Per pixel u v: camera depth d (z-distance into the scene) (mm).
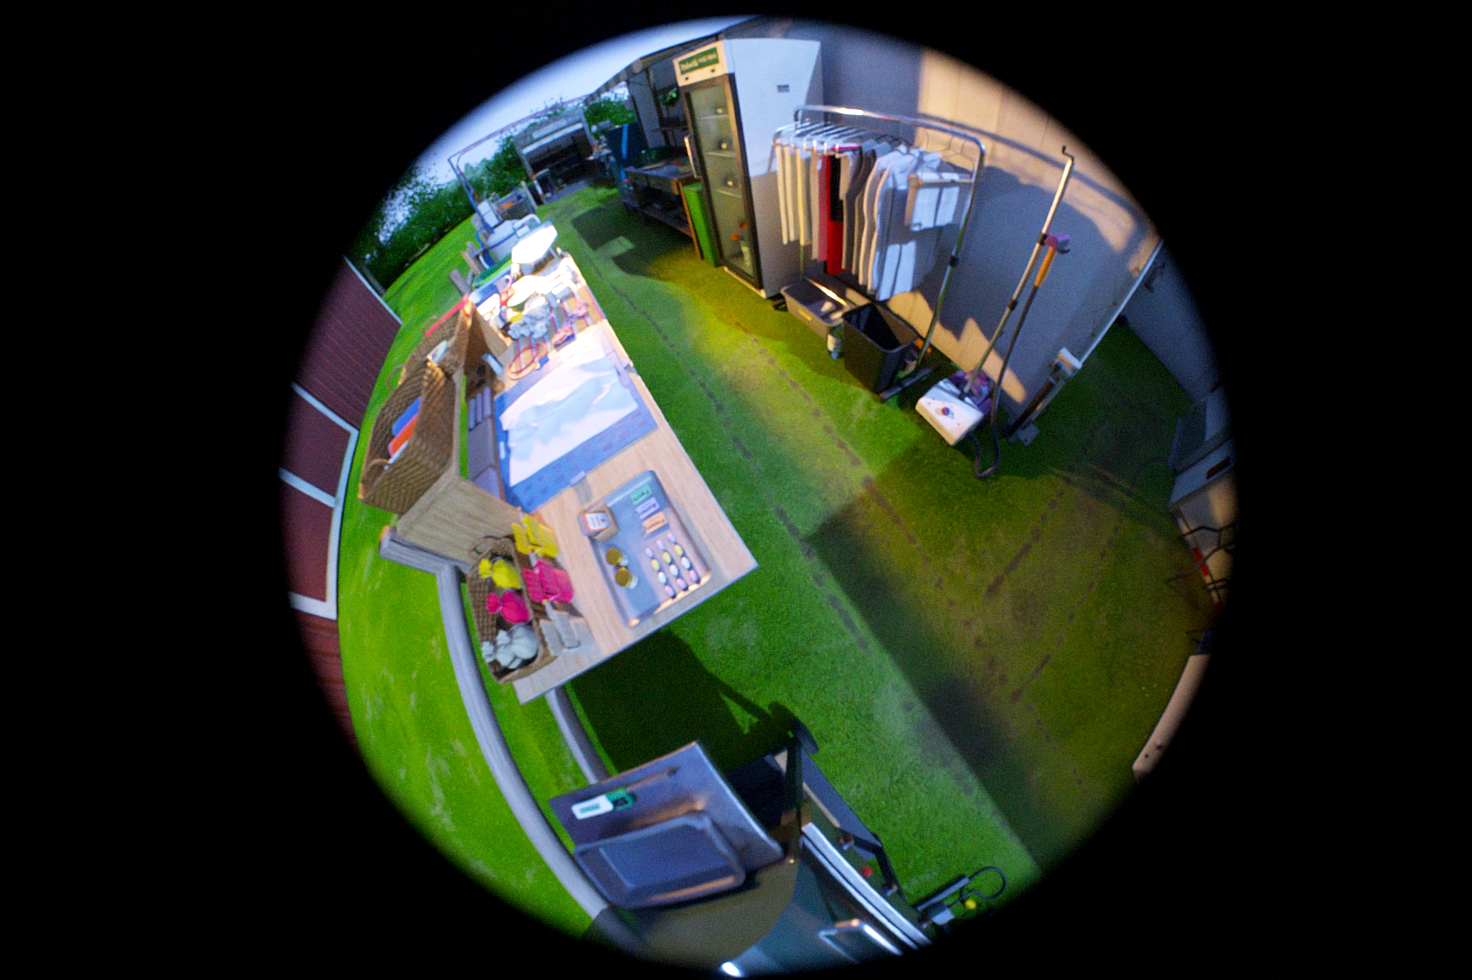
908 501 1531
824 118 1176
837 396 1813
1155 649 939
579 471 882
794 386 1870
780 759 1023
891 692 1206
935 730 1103
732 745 1185
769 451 1716
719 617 1418
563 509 844
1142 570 1151
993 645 1209
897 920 300
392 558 606
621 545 782
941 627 1283
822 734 1169
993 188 845
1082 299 840
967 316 1511
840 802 943
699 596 718
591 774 853
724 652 1355
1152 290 1358
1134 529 1256
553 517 838
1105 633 1086
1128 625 1060
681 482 834
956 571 1371
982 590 1317
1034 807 803
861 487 1586
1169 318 1371
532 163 5592
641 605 719
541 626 592
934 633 1279
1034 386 1363
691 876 354
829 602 1394
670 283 2500
